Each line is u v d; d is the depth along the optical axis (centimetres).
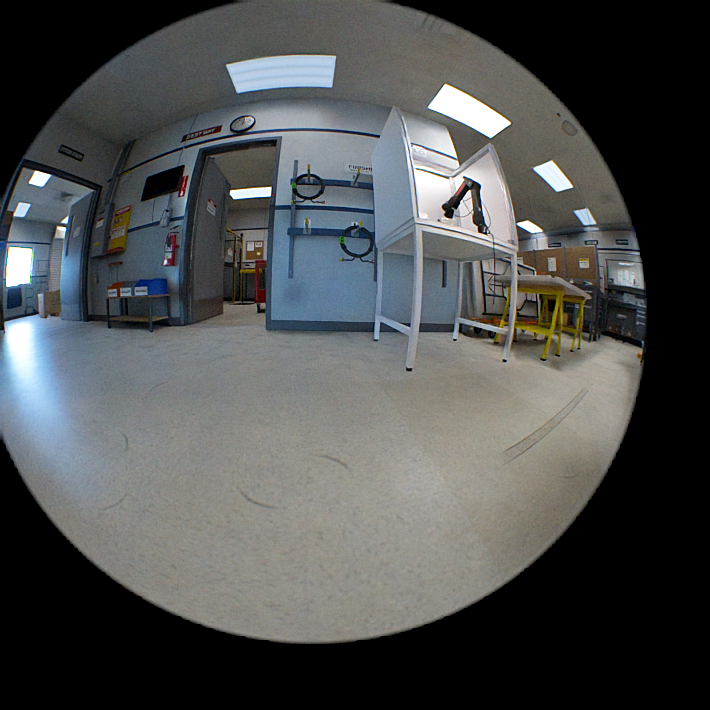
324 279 191.3
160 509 18.8
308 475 36.5
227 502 26.2
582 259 119.3
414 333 94.2
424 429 50.3
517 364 89.3
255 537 19.2
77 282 166.2
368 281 191.9
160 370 83.0
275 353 125.2
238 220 583.1
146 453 32.4
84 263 167.7
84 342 99.9
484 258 117.2
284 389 79.0
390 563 12.8
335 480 34.9
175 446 38.6
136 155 157.8
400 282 192.2
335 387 82.0
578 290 71.0
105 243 172.5
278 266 189.0
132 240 179.8
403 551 14.7
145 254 183.3
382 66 83.3
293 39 50.2
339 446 46.7
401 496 28.2
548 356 91.4
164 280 179.3
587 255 103.6
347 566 13.6
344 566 13.7
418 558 12.2
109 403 45.8
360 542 18.6
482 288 164.9
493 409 52.0
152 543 10.0
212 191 212.5
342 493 31.0
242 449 43.2
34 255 168.3
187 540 14.4
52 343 76.6
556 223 244.5
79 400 38.6
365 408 65.4
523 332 191.9
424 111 144.8
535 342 137.3
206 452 39.6
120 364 79.6
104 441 28.8
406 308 196.0
